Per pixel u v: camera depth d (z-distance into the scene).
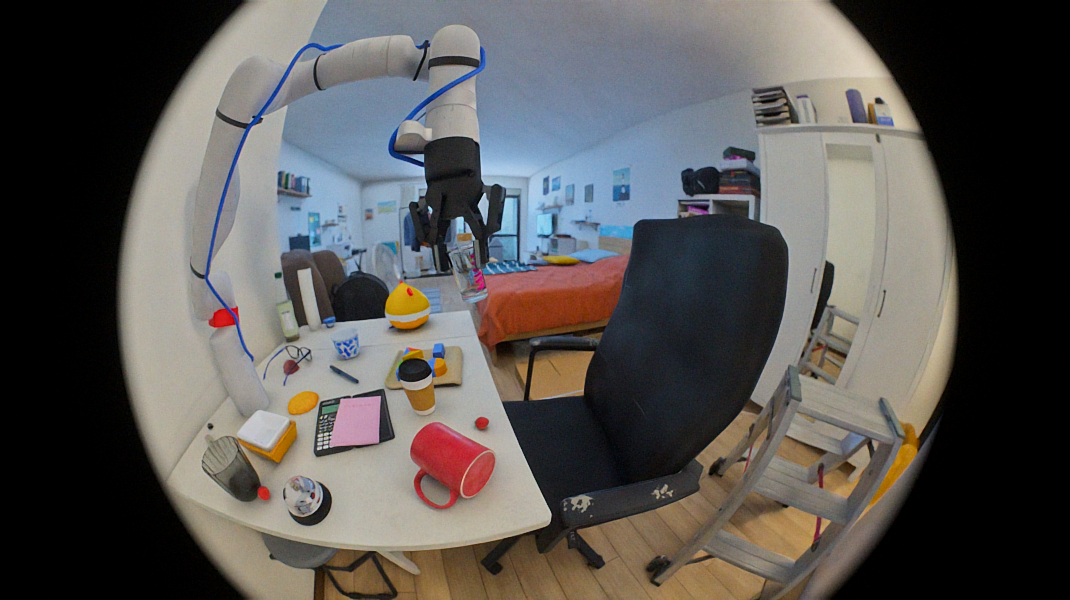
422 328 0.818
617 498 0.277
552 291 1.931
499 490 0.276
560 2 0.696
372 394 0.442
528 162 4.815
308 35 0.295
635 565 0.483
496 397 0.490
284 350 0.541
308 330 0.712
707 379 0.350
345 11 0.403
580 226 4.160
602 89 1.760
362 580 0.310
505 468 0.317
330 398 0.401
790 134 0.675
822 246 0.688
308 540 0.115
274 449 0.195
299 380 0.427
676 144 2.023
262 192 0.455
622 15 0.741
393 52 0.169
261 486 0.130
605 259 2.823
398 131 0.201
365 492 0.225
